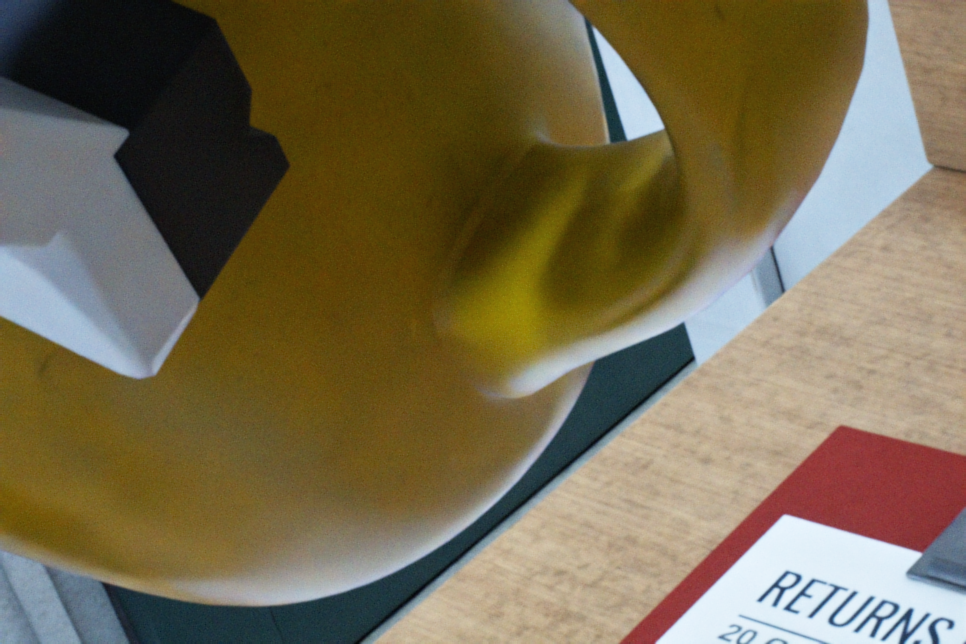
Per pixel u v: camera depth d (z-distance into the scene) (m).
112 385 0.175
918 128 0.829
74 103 0.133
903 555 0.665
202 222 0.140
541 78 0.193
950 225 0.802
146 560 0.203
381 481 0.201
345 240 0.177
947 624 0.636
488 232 0.187
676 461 0.740
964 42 0.790
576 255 0.173
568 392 0.217
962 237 0.794
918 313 0.766
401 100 0.175
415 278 0.185
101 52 0.134
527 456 0.217
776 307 0.793
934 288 0.775
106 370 0.173
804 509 0.696
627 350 2.415
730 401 0.757
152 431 0.181
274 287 0.175
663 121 0.135
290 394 0.185
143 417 0.179
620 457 0.750
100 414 0.177
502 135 0.188
